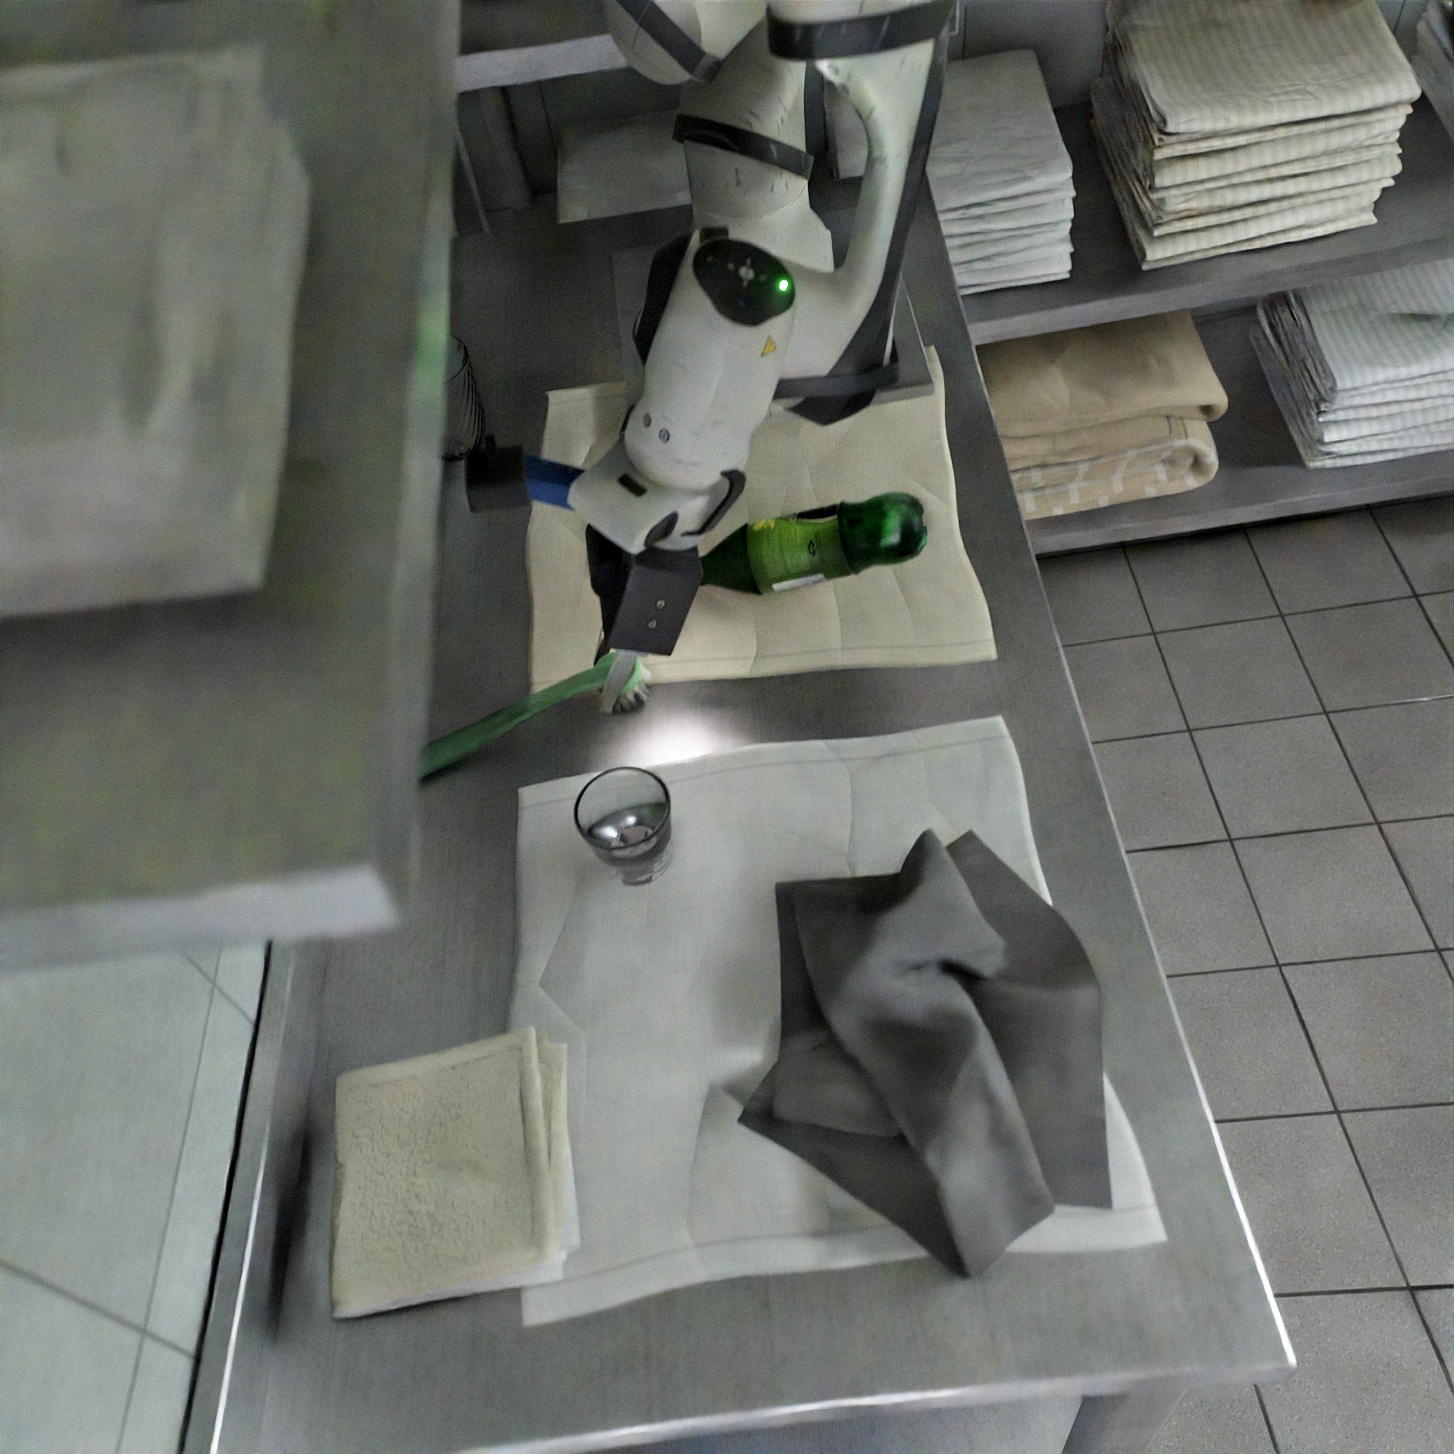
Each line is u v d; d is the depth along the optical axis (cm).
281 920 34.4
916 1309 82.0
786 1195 86.6
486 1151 86.5
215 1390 78.6
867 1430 140.1
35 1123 67.2
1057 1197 84.6
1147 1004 91.4
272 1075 89.3
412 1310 85.5
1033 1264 82.7
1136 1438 105.9
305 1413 83.0
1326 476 209.0
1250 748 205.5
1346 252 173.8
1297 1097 174.6
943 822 101.4
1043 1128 87.1
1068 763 103.3
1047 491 209.0
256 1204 84.5
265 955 95.0
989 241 173.4
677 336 84.9
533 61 144.8
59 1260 68.1
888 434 127.2
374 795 34.1
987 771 103.6
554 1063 89.8
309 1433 82.3
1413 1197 166.7
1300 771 202.2
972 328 175.9
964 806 102.0
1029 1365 79.7
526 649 116.7
